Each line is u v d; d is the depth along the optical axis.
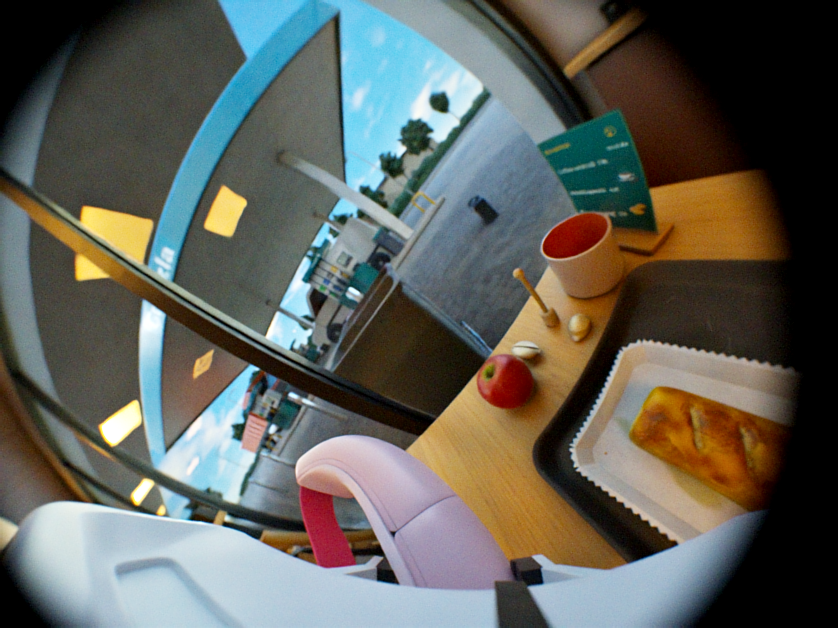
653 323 0.085
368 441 0.115
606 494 0.073
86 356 0.816
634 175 0.069
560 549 0.076
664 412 0.052
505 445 0.178
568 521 0.085
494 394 0.176
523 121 0.330
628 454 0.073
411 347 0.644
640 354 0.087
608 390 0.100
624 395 0.093
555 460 0.121
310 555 0.326
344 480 0.091
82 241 0.182
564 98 0.188
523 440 0.163
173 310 0.288
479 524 0.061
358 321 0.857
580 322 0.146
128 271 0.238
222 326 0.323
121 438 1.391
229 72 0.631
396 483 0.078
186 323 0.302
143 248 1.037
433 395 0.798
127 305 1.112
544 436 0.135
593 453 0.096
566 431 0.126
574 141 0.091
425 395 0.797
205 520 0.539
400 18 0.187
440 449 0.258
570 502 0.086
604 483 0.073
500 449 0.180
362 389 0.460
